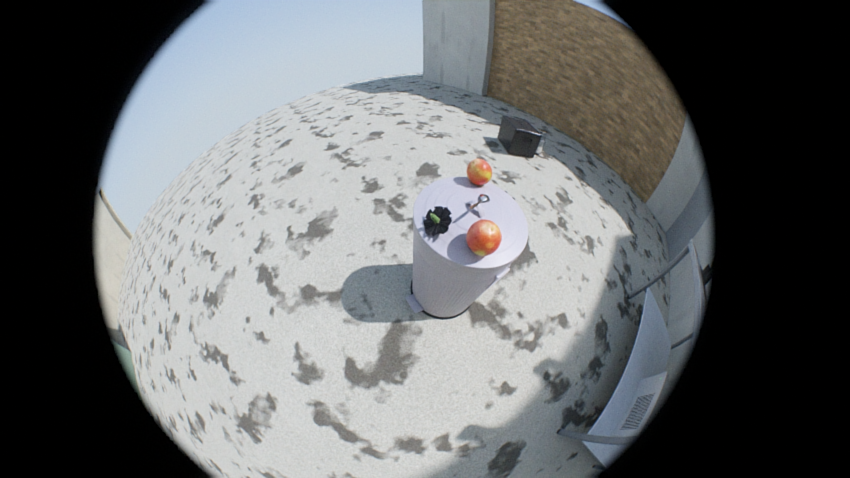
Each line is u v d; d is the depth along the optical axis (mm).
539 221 1176
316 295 934
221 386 530
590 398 429
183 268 1000
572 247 1035
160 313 673
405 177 1457
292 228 1206
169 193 2120
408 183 1413
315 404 600
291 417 533
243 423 420
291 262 1052
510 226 438
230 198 1499
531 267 979
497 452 402
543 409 500
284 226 1220
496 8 1393
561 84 1800
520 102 2771
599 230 1109
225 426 345
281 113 3265
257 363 683
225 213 1368
